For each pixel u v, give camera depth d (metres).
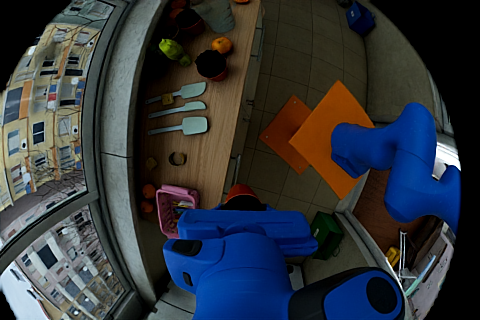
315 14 0.460
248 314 0.064
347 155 0.345
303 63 0.802
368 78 0.595
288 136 1.086
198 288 0.104
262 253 0.112
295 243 0.170
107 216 0.542
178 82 0.419
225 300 0.078
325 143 0.427
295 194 1.263
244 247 0.119
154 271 0.969
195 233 0.182
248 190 0.315
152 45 0.302
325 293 0.055
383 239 1.114
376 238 1.147
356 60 0.576
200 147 0.495
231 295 0.080
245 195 0.296
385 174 0.893
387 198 0.160
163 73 0.412
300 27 0.622
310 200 1.244
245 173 1.308
